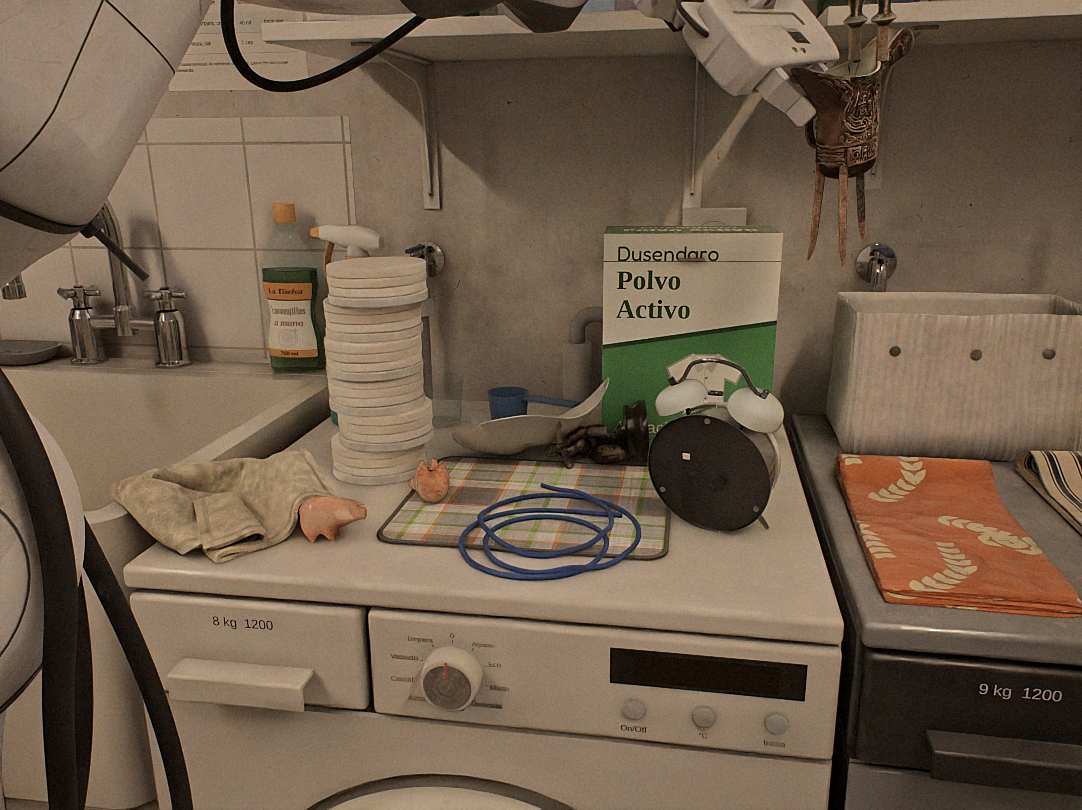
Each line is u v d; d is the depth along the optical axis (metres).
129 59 0.270
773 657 0.676
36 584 0.193
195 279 1.341
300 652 0.751
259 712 0.782
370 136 1.235
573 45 1.015
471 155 1.218
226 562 0.766
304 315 1.269
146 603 0.765
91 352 1.349
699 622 0.681
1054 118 1.084
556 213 1.220
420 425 0.936
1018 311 1.075
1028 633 0.644
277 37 0.950
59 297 1.390
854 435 1.002
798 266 1.184
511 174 1.216
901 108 1.110
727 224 1.176
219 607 0.753
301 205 1.279
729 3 0.705
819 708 0.681
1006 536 0.787
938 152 1.116
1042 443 0.971
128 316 1.326
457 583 0.723
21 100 0.242
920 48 1.088
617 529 0.814
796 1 0.804
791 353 1.218
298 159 1.261
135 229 1.335
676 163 1.174
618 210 1.204
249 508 0.847
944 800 0.689
